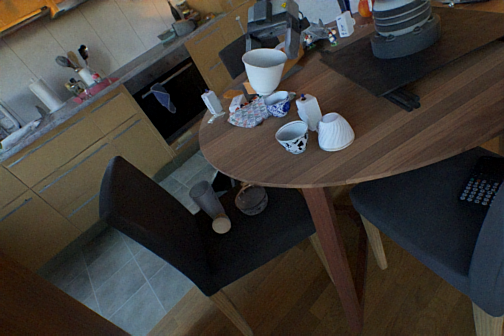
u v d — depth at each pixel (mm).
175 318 1447
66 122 2012
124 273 1872
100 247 2223
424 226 767
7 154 1840
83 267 2120
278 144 810
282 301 1275
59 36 2347
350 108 792
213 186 1993
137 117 2285
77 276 2068
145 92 2276
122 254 2035
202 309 1419
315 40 1314
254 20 568
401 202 849
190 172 2504
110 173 917
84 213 2220
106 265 2019
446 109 629
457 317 971
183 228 1004
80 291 1926
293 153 742
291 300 1261
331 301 1185
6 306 734
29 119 2358
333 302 1179
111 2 2502
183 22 2396
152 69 2266
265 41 1651
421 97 696
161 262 1800
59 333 833
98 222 2366
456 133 567
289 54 562
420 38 769
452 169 858
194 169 2514
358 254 1231
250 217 1074
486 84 634
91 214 2252
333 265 916
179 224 998
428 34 767
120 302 1693
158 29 2778
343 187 1623
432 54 748
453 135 566
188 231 1025
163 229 880
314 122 769
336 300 1180
